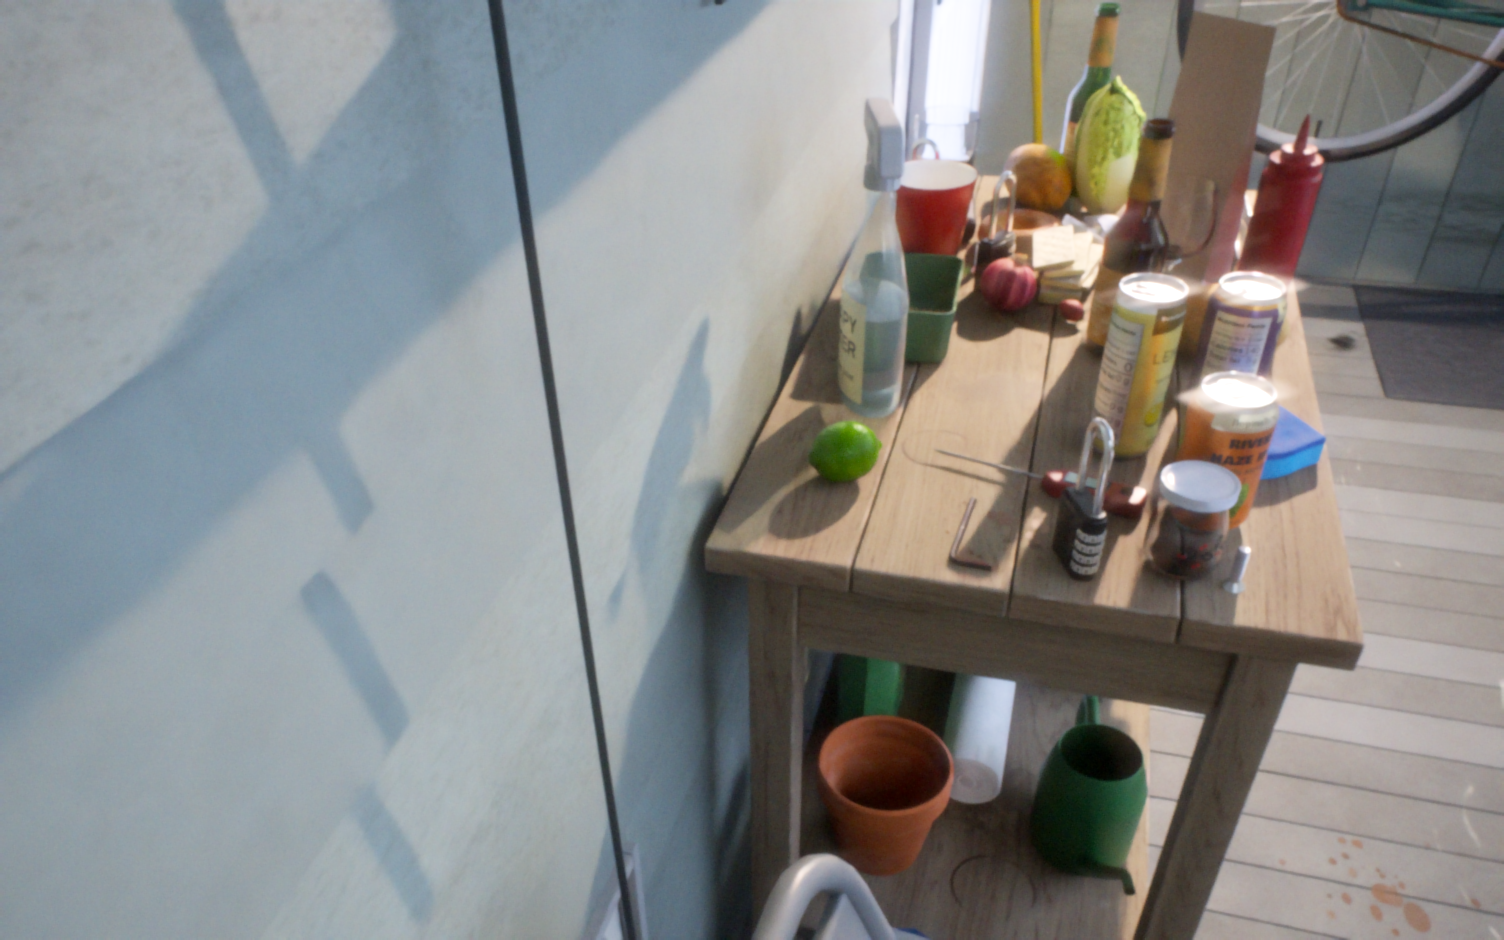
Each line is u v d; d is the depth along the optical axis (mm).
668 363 892
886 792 1420
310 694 489
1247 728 966
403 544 546
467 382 569
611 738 902
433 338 537
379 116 466
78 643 360
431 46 496
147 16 351
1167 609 893
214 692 434
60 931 375
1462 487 2294
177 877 424
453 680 622
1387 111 2789
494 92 550
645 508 872
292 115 417
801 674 1128
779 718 1130
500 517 635
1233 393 906
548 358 562
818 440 1029
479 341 577
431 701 602
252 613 435
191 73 370
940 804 1285
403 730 560
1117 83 1422
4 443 318
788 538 990
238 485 422
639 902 1012
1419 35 2679
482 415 606
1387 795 1705
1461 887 1576
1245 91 1171
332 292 463
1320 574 917
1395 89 2757
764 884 1298
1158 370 995
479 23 532
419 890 608
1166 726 1834
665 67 779
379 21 460
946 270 1292
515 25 563
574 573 636
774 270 1155
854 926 707
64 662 355
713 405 1007
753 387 1157
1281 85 2823
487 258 577
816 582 974
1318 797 1709
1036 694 1594
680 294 875
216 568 415
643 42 740
